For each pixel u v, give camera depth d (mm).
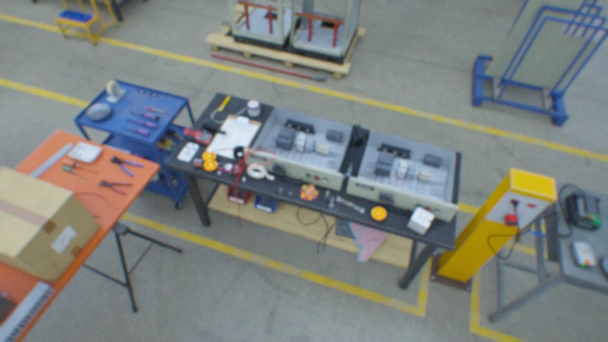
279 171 2001
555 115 3488
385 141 2167
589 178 3174
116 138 2666
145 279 2498
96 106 2377
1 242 1437
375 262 2630
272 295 2460
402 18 4722
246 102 2446
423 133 3446
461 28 4622
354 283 2529
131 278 2499
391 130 3456
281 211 2636
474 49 4340
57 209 1539
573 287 2557
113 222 1862
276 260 2615
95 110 2377
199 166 2078
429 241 1858
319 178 1992
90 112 2353
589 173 3210
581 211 1847
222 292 2461
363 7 4862
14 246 1429
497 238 2045
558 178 3163
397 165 2148
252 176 2067
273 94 3719
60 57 3994
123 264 2062
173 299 2421
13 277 1666
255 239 2712
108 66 3920
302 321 2362
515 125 3556
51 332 2268
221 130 2241
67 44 4147
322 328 2339
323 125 2228
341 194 2011
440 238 1862
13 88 3659
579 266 1735
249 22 3950
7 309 1554
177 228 2747
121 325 2309
